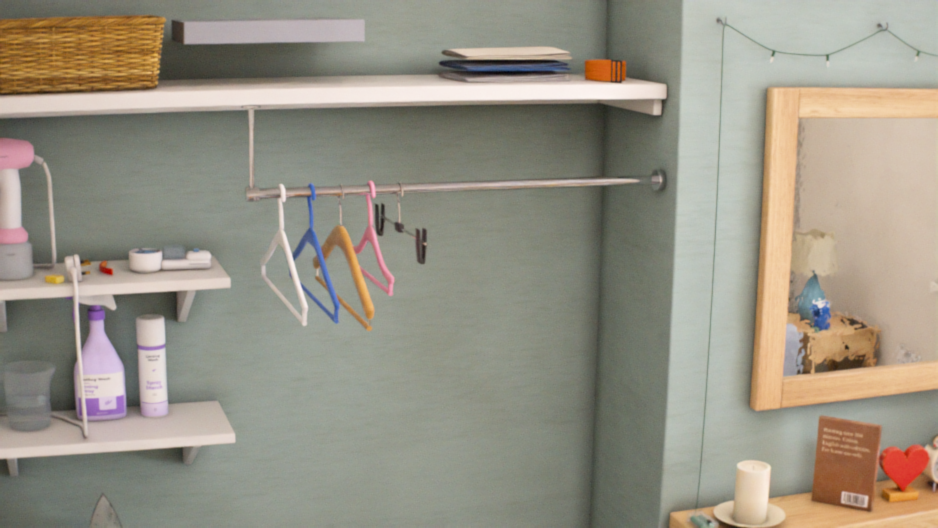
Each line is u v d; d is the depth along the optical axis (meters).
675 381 2.711
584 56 2.895
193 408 2.729
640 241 2.797
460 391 2.954
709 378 2.735
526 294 2.958
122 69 2.350
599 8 2.885
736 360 2.747
